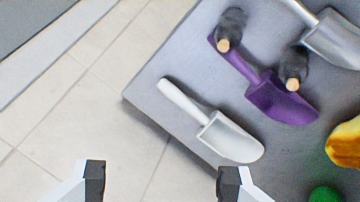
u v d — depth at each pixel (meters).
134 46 1.055
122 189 0.768
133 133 0.869
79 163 0.232
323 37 0.672
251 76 0.702
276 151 0.795
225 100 0.769
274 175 0.820
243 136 0.792
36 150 0.714
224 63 0.736
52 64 0.855
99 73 0.919
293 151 0.786
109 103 0.881
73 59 0.899
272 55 0.710
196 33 0.722
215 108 0.782
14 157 0.684
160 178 0.838
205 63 0.744
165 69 0.768
